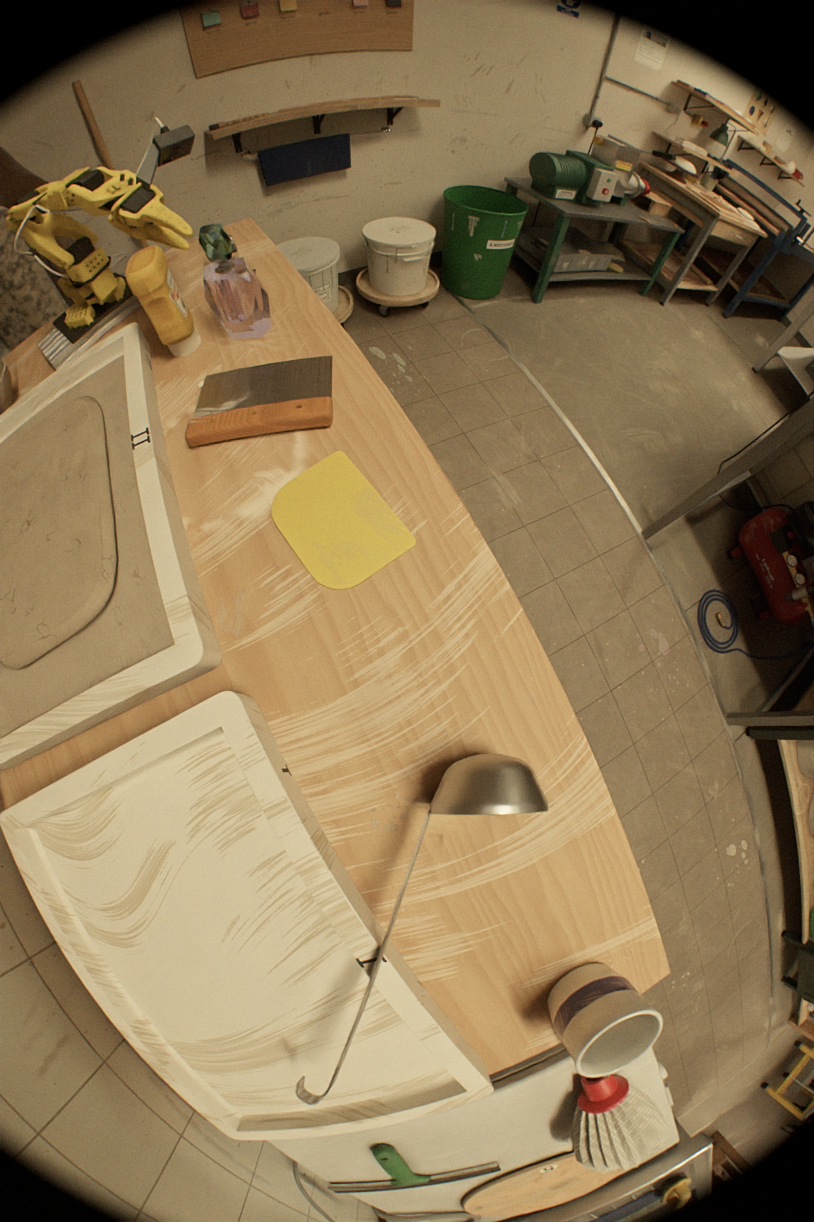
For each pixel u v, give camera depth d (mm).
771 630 1192
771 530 1002
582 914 281
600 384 1384
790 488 1012
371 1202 162
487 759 256
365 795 304
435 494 350
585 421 1341
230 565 338
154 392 365
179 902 261
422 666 323
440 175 1000
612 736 1130
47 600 285
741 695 1147
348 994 247
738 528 1272
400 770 308
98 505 303
